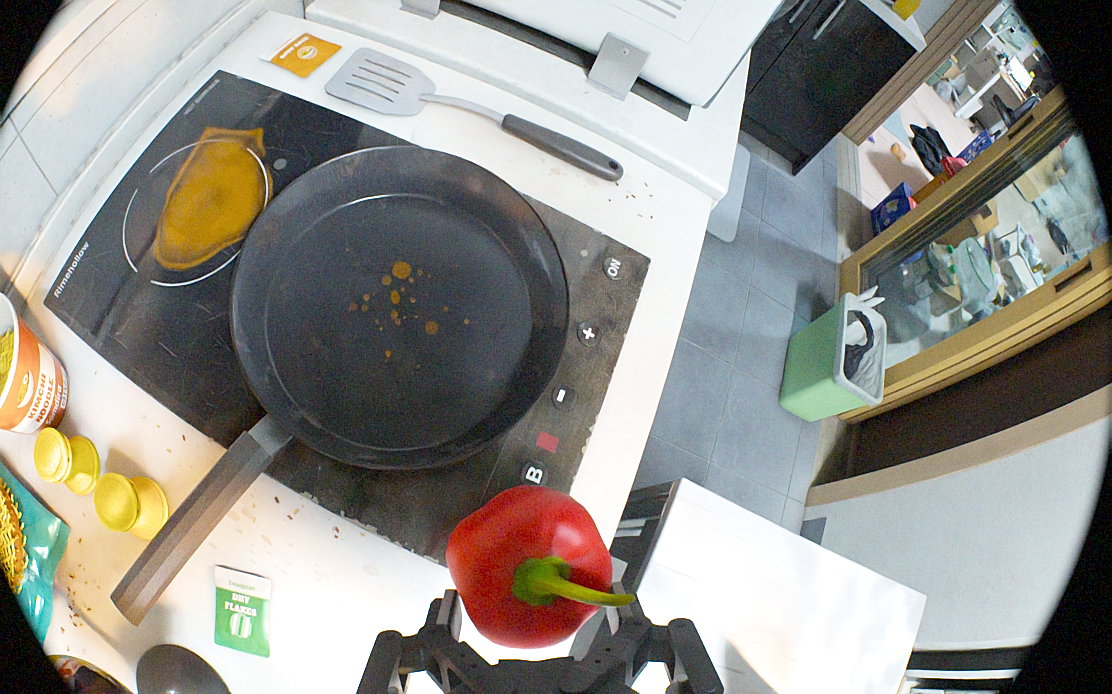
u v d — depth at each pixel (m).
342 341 0.368
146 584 0.220
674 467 1.354
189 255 0.359
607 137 0.563
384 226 0.407
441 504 0.352
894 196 1.801
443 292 0.401
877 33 1.218
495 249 0.424
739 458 1.412
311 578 0.314
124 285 0.334
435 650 0.192
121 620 0.252
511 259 0.425
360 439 0.348
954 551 0.786
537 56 0.564
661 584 0.441
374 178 0.400
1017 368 0.916
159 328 0.334
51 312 0.307
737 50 0.460
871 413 1.447
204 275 0.358
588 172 0.490
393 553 0.336
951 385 1.170
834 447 1.510
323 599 0.311
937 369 1.123
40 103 0.230
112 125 0.344
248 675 0.273
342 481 0.340
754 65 1.579
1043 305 0.754
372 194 0.411
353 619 0.312
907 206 1.744
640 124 0.563
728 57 0.472
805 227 1.823
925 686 0.851
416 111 0.464
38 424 0.249
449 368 0.382
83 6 0.218
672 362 1.460
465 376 0.383
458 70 0.548
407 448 0.355
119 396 0.311
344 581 0.320
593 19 0.495
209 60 0.429
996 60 2.457
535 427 0.388
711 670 0.167
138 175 0.366
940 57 1.521
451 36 0.544
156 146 0.380
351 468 0.344
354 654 0.303
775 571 0.471
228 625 0.280
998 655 0.806
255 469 0.284
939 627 0.713
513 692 0.157
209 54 0.427
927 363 1.149
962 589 0.708
